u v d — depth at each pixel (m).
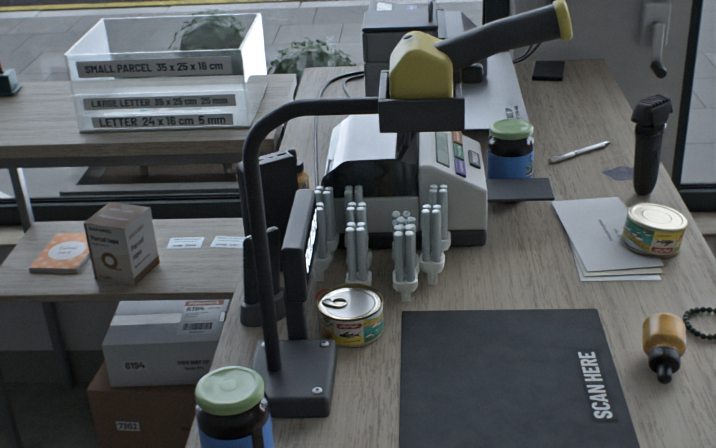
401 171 1.430
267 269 1.042
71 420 2.564
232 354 1.192
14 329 2.647
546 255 1.371
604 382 1.102
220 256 2.241
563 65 2.072
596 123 1.800
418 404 1.083
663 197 1.514
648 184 1.505
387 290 1.308
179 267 2.204
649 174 1.495
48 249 2.290
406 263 1.237
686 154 3.888
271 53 5.383
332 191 1.339
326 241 1.322
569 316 1.226
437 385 1.112
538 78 2.021
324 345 1.145
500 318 1.230
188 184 2.795
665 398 1.074
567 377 1.113
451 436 1.032
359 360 1.167
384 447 1.024
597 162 1.644
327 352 1.135
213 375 0.948
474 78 0.924
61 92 2.205
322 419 1.071
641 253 1.343
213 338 2.269
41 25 6.164
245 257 1.200
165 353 2.279
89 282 2.164
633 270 1.316
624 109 1.856
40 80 5.161
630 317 1.220
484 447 1.014
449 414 1.065
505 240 1.416
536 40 0.897
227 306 2.396
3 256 2.533
